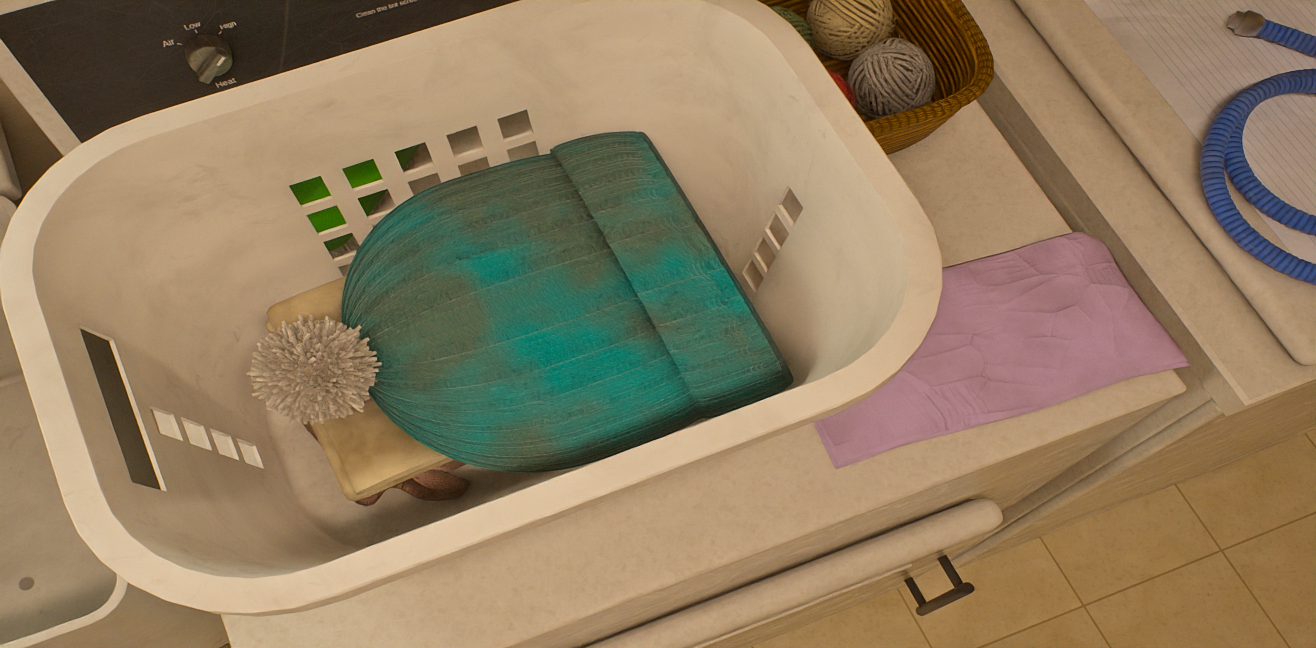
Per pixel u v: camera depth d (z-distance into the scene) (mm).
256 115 659
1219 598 1666
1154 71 918
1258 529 1707
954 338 848
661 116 773
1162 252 880
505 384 682
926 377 835
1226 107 871
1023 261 875
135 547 547
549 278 714
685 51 719
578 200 740
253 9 855
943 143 921
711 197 817
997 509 976
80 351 614
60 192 628
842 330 686
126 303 683
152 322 706
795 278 756
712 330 698
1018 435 819
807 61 664
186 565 548
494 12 679
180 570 543
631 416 681
